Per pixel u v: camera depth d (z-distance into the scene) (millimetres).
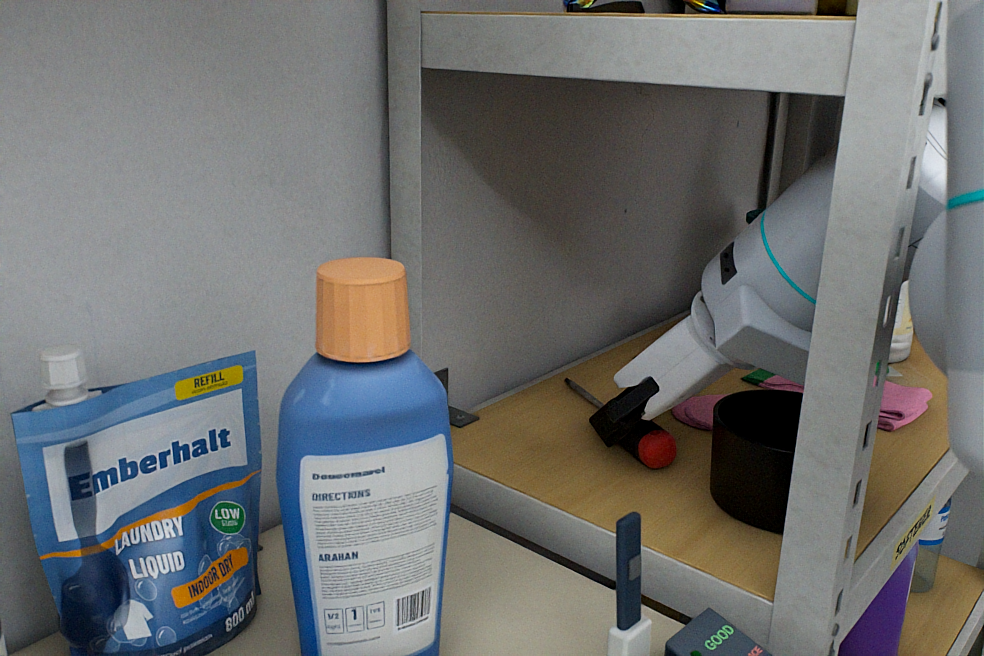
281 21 645
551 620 620
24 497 578
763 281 610
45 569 524
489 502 756
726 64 531
